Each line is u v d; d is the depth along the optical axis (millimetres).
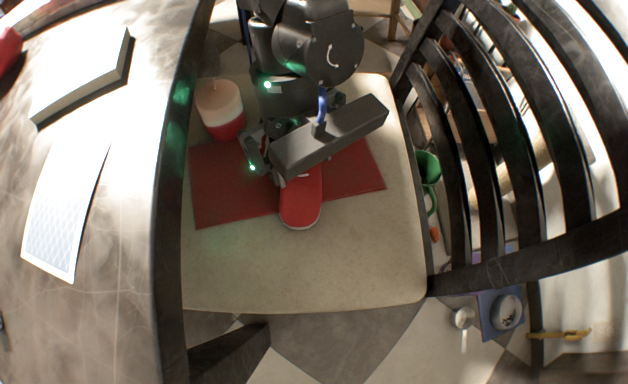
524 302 778
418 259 395
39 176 126
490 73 270
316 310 371
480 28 909
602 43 336
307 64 182
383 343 749
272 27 201
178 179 156
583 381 298
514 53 223
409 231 410
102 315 99
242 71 1145
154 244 116
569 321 537
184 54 166
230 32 1265
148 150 133
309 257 391
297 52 182
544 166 554
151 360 94
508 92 255
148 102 146
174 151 151
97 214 118
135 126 139
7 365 70
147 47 168
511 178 248
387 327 769
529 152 231
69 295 100
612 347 302
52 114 145
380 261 391
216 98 380
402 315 783
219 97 381
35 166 128
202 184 426
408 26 1340
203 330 750
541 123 205
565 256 161
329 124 253
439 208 898
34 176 125
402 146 471
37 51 189
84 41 181
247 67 1155
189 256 385
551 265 176
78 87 140
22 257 104
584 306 484
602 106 122
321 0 157
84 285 104
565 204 172
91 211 119
